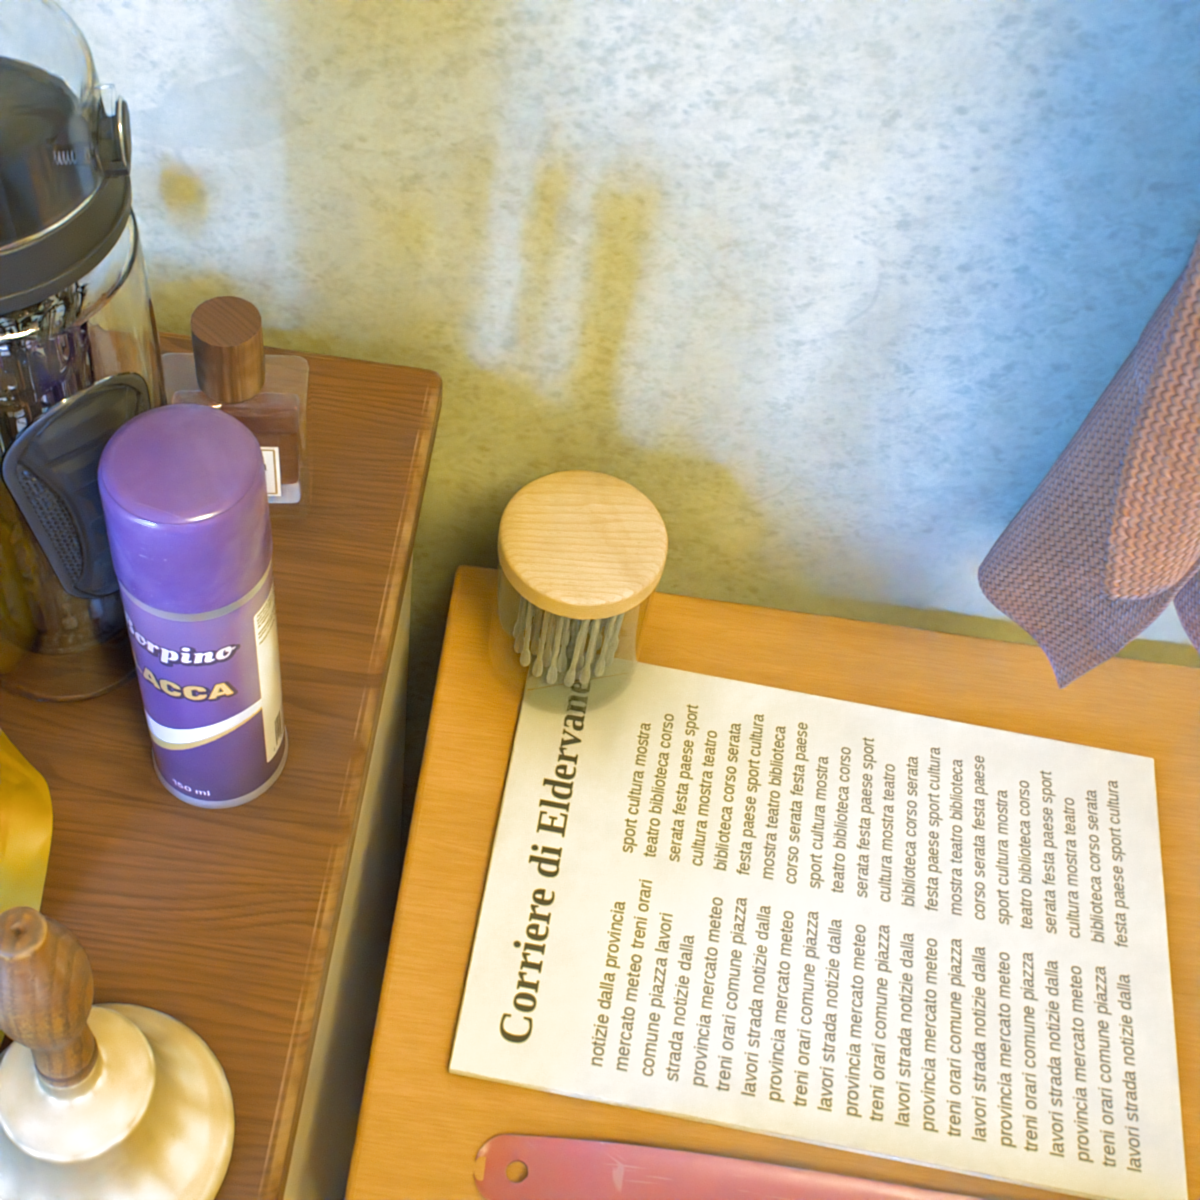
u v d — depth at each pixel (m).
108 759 0.580
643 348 0.706
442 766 0.746
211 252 0.690
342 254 0.682
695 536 0.807
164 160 0.652
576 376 0.725
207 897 0.552
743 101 0.598
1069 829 0.748
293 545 0.643
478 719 0.763
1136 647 0.838
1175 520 0.552
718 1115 0.656
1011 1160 0.654
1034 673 0.805
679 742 0.759
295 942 0.545
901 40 0.570
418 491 0.669
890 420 0.724
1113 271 0.642
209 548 0.453
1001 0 0.553
